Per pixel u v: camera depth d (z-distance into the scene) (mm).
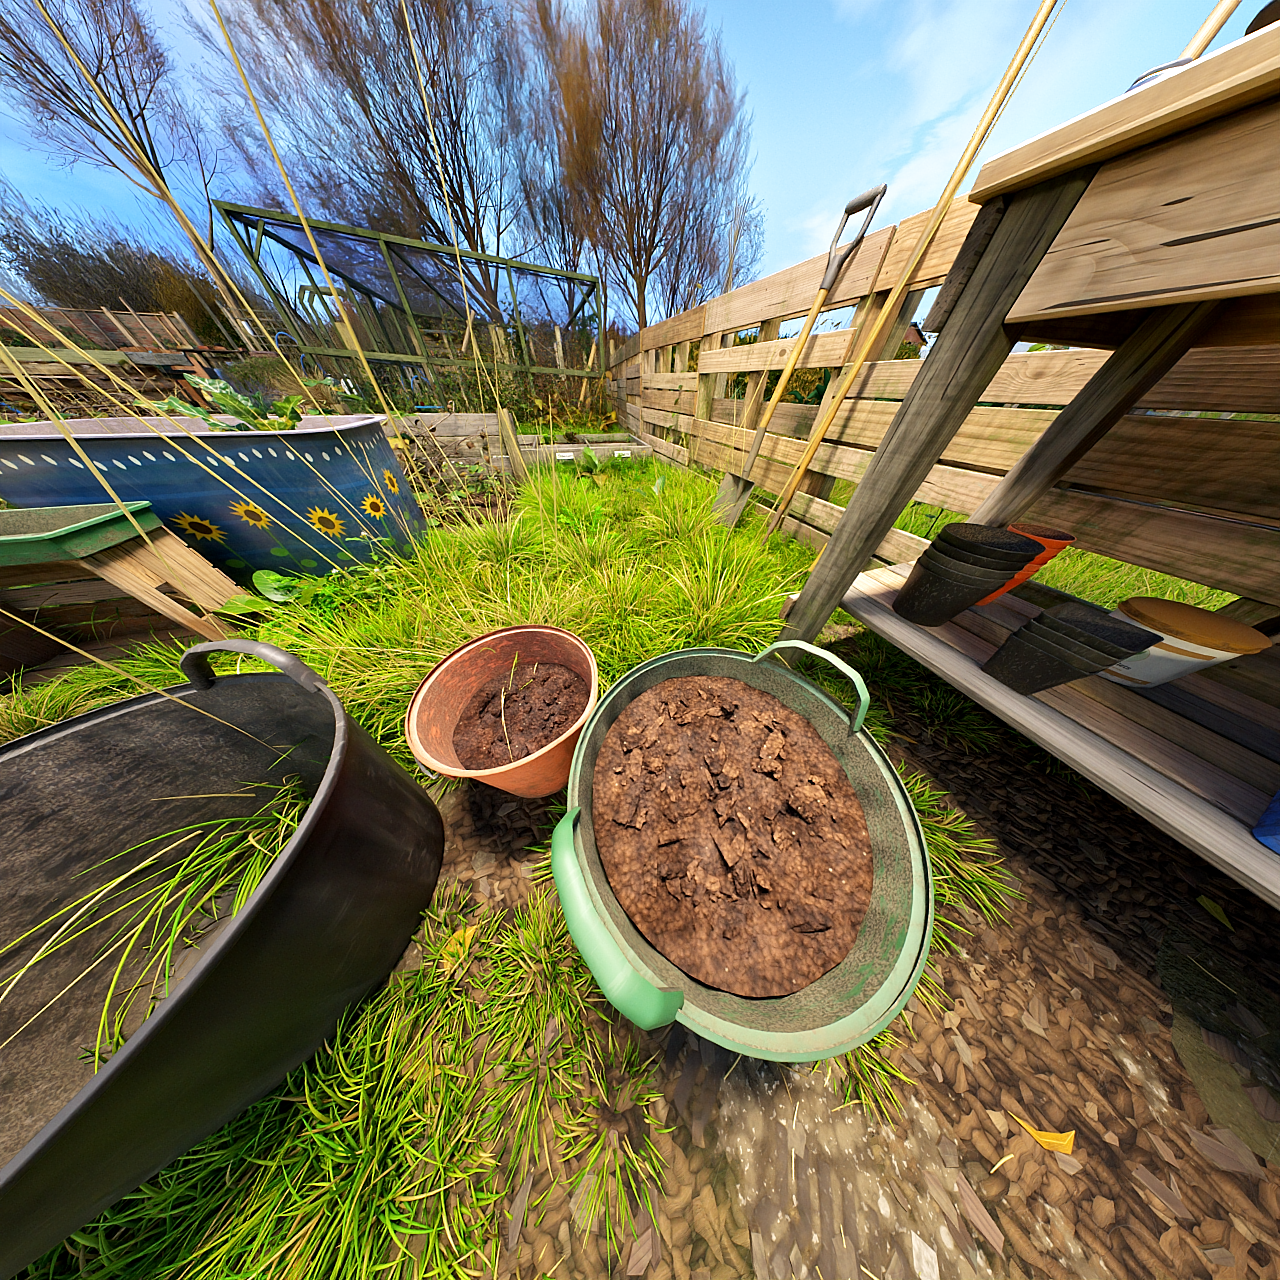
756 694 450
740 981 231
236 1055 222
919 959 205
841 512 1083
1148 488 527
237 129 11355
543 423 4672
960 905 436
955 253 680
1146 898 446
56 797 312
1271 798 326
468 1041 337
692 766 366
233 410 786
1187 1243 265
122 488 703
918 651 504
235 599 834
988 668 459
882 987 203
